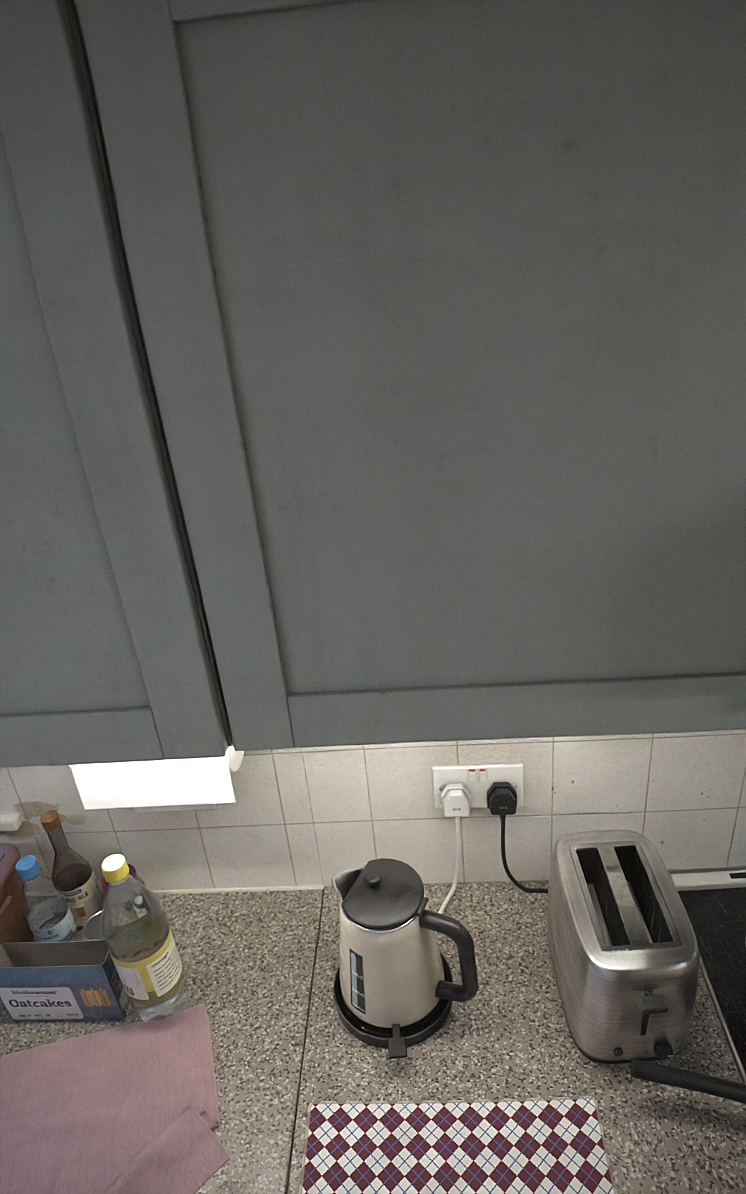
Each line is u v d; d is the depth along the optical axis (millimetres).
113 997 1061
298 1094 973
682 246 538
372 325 574
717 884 1203
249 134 517
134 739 753
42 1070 1019
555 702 719
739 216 526
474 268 552
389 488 633
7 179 528
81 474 632
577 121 504
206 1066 1011
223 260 557
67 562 671
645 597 671
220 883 1296
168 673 714
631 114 500
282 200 537
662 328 565
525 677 716
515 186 526
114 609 692
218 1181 875
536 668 710
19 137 509
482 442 612
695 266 544
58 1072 1015
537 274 552
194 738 749
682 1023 923
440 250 548
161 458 628
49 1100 979
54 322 568
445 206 534
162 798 1038
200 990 1126
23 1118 961
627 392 589
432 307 566
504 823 1170
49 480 636
